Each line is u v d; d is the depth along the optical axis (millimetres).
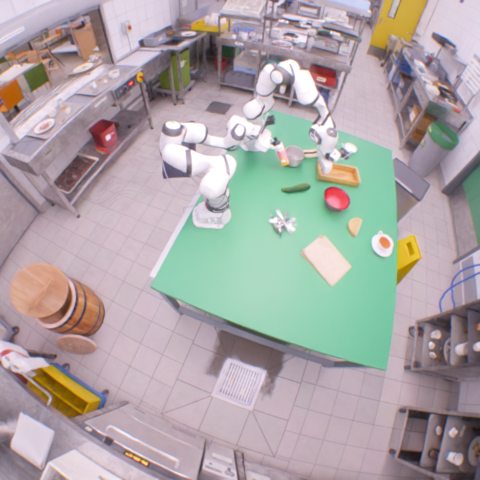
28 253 2082
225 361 1697
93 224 2273
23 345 1631
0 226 1867
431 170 2649
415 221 2379
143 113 2853
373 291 1186
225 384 1611
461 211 2267
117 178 2584
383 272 1242
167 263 1255
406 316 1843
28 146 1654
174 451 982
